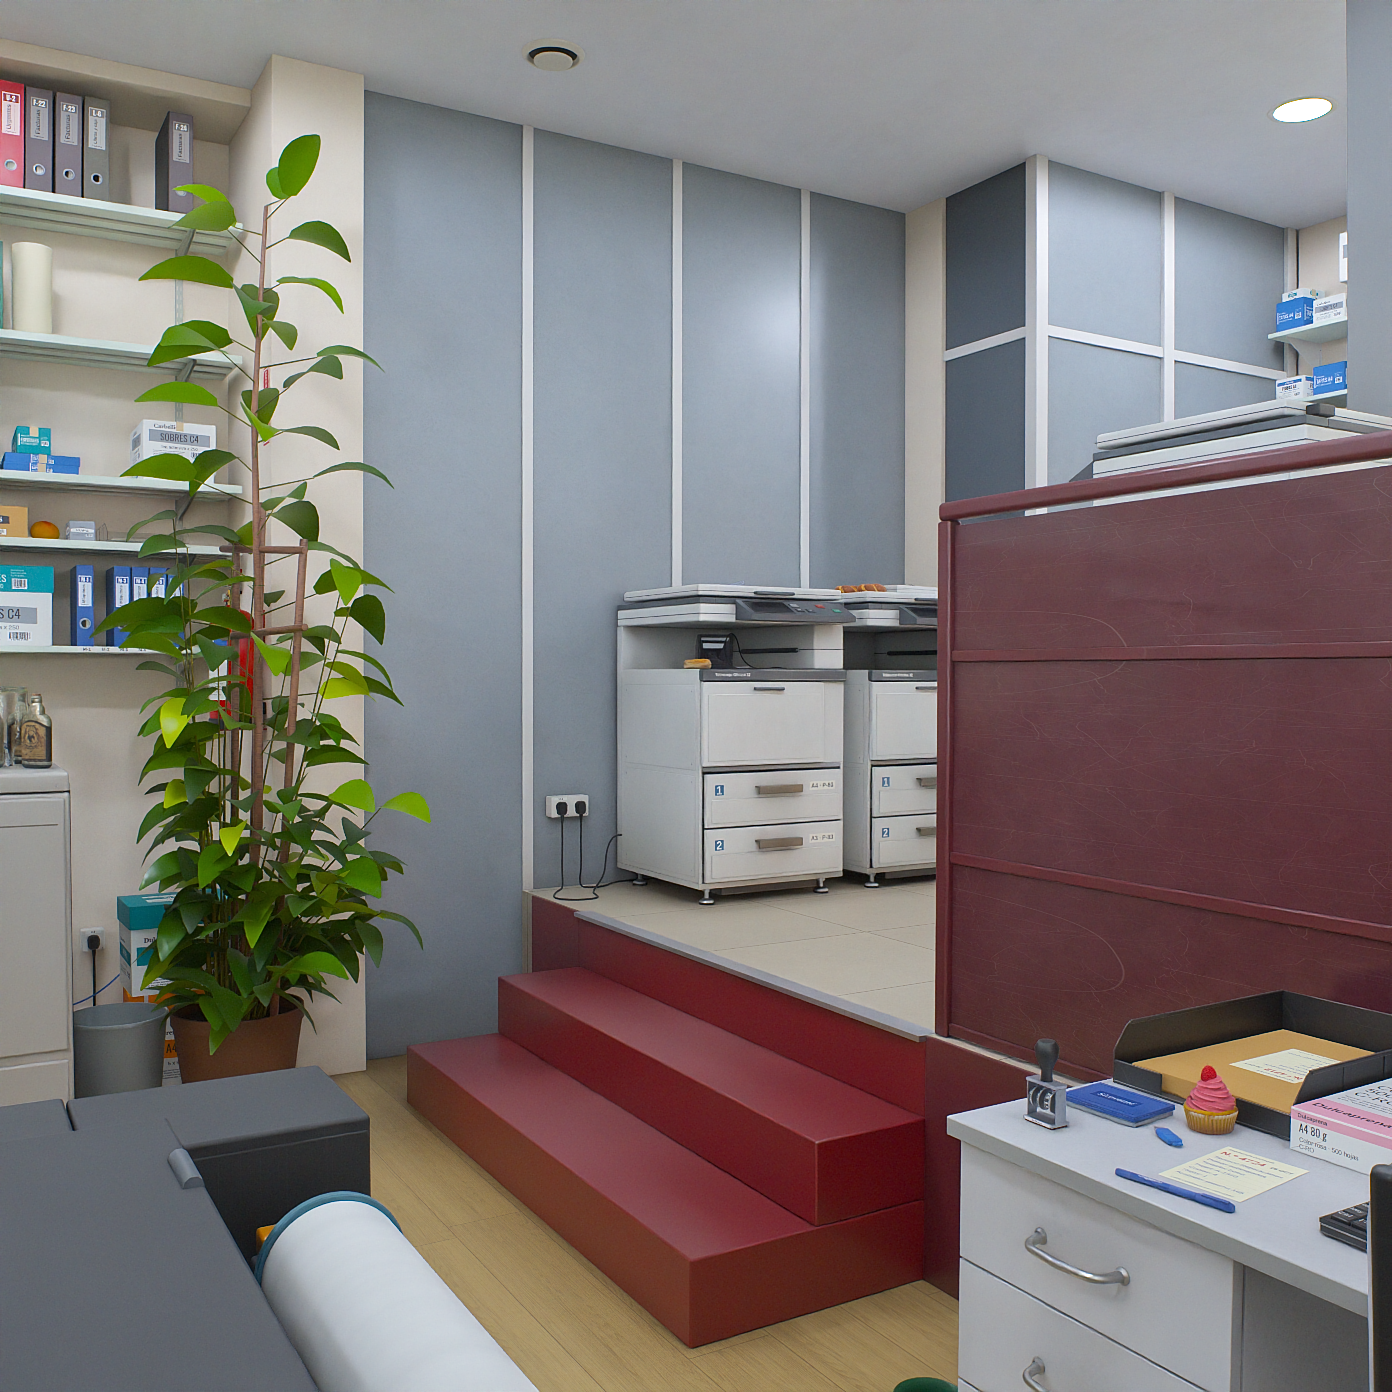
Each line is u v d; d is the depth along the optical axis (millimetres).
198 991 4155
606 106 4548
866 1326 2644
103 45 4072
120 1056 3722
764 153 4962
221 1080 1186
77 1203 837
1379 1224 931
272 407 4007
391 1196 3305
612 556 4920
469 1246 3016
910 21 3940
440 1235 3075
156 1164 907
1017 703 2643
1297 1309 1417
